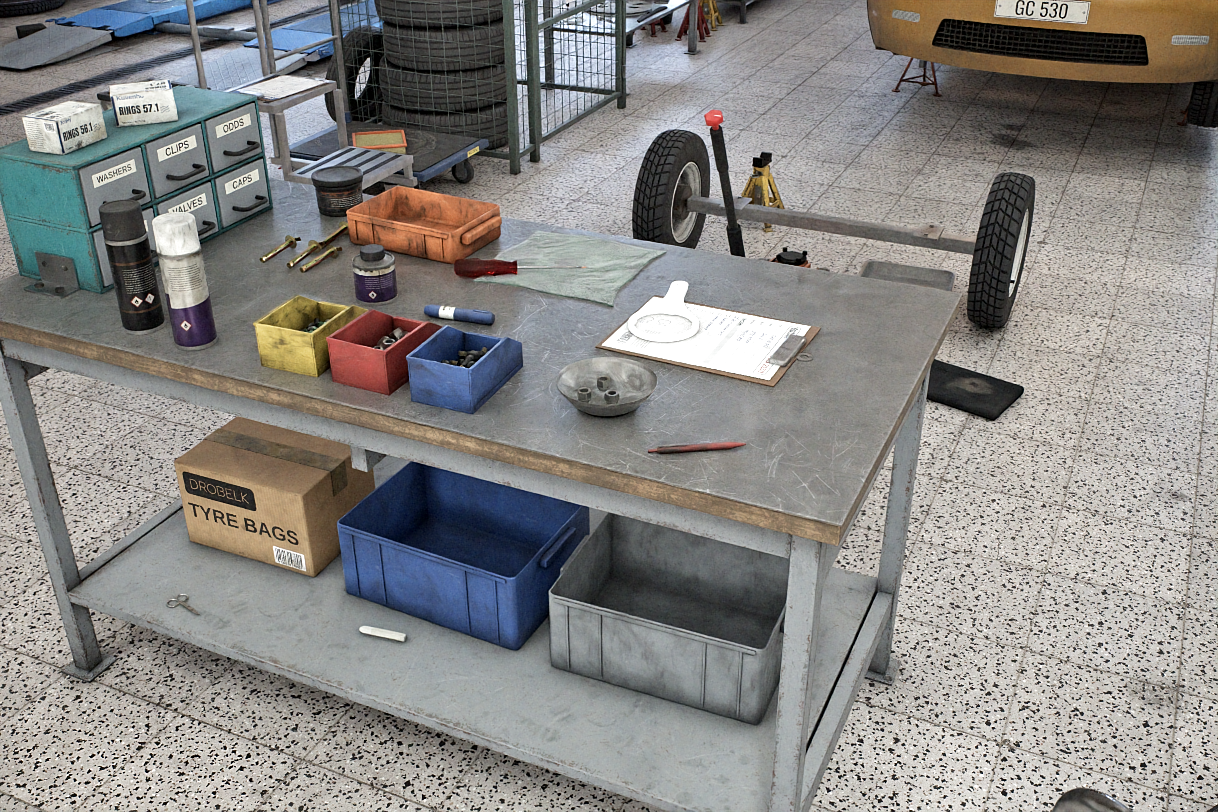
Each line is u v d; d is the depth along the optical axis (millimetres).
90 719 2448
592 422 1783
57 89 6590
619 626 2136
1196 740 2381
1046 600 2758
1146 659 2585
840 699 2177
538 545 2558
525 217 4874
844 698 2179
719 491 1623
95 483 3201
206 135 2347
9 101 6388
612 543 2441
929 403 3546
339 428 1916
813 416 1794
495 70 5484
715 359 1946
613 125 5956
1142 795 2261
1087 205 4957
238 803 2256
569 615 2172
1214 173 5290
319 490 2446
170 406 3556
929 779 2298
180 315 1959
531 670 2247
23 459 2311
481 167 5415
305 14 8211
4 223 4848
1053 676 2541
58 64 7050
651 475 1658
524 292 2185
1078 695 2491
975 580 2823
